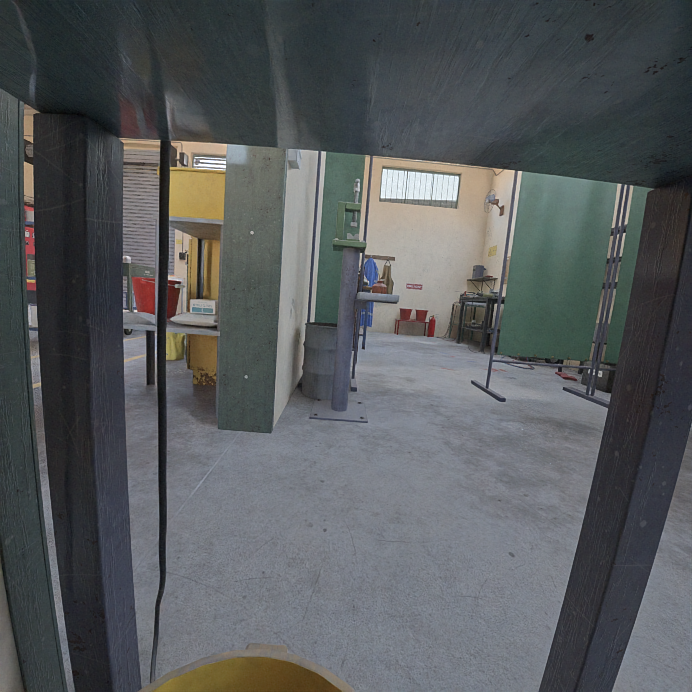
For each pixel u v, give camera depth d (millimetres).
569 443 1500
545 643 550
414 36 108
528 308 2294
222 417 1351
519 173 5349
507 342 2336
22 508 259
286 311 1531
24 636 261
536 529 867
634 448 208
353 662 503
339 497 954
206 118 172
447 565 723
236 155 1205
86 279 185
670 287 192
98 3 101
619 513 214
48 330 188
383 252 6597
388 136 178
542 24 98
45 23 109
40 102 162
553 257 2259
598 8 89
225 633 531
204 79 139
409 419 1673
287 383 1739
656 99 124
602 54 106
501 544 801
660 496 208
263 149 1203
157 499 868
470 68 121
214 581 632
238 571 662
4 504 243
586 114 140
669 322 192
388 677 484
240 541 747
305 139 189
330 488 997
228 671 189
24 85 147
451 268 6654
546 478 1154
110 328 208
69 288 185
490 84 128
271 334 1303
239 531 779
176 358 2596
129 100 158
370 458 1215
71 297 185
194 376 1972
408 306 6757
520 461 1279
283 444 1272
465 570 711
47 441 198
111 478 219
